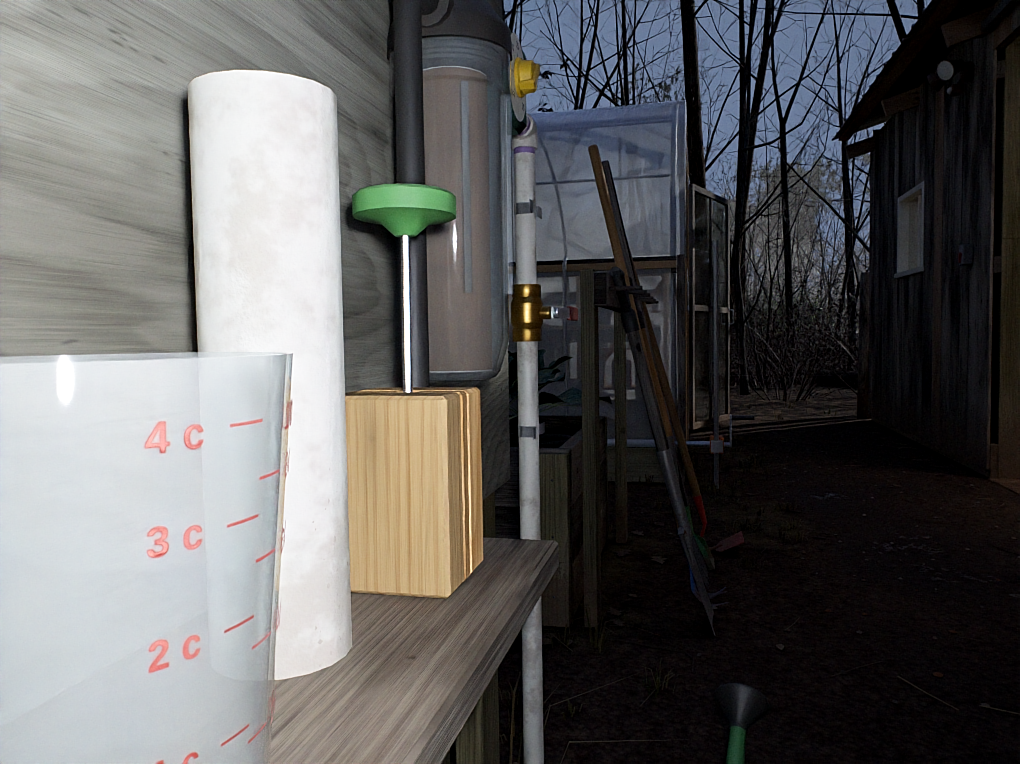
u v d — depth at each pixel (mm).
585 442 2112
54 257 312
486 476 953
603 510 2943
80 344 325
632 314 2150
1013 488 3922
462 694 313
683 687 1790
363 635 365
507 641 387
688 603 2345
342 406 342
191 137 320
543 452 2170
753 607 2299
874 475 4361
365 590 420
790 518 3220
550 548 510
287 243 313
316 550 325
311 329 320
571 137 4637
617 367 2966
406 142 548
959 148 4606
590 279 2083
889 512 3470
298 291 316
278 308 312
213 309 314
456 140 624
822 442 5684
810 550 2890
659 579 2582
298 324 316
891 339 6219
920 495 3813
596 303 2053
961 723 1604
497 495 2209
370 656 340
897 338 6036
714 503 3720
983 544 2932
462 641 356
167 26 379
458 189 626
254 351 311
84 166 327
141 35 361
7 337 291
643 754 1507
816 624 2158
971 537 3034
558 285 4280
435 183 627
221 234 310
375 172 625
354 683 314
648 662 1929
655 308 6909
